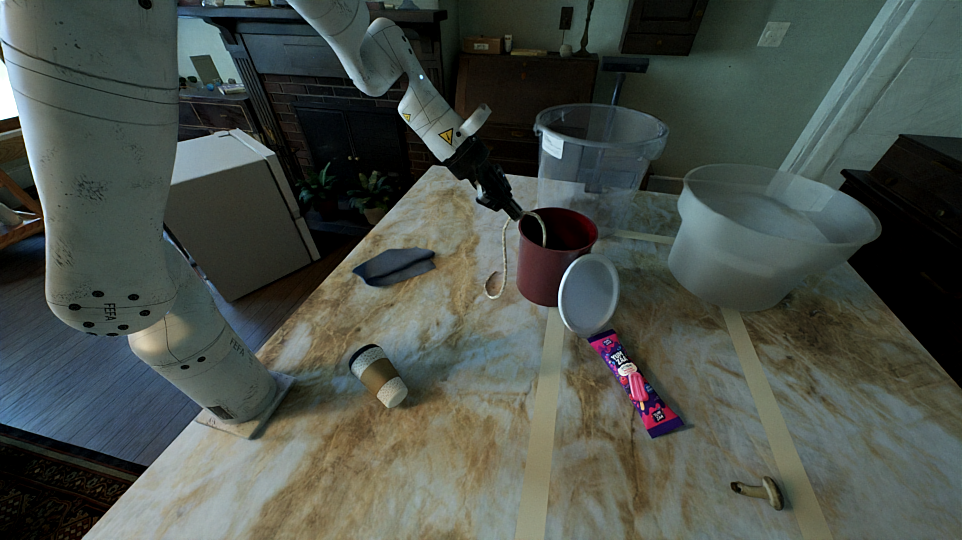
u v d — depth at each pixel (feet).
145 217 0.999
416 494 1.508
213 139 6.084
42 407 4.618
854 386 1.933
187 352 1.333
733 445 1.679
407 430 1.724
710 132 7.399
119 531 1.399
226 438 1.688
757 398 1.872
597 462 1.615
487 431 1.723
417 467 1.593
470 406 1.825
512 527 1.419
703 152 7.699
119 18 0.755
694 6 5.659
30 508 3.715
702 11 5.655
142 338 1.299
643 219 3.303
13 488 3.861
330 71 6.924
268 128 8.120
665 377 1.969
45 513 3.680
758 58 6.396
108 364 5.144
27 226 6.720
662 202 3.567
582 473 1.578
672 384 1.935
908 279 3.383
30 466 4.037
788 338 2.194
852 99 6.086
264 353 2.077
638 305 2.412
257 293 6.343
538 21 6.745
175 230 4.999
